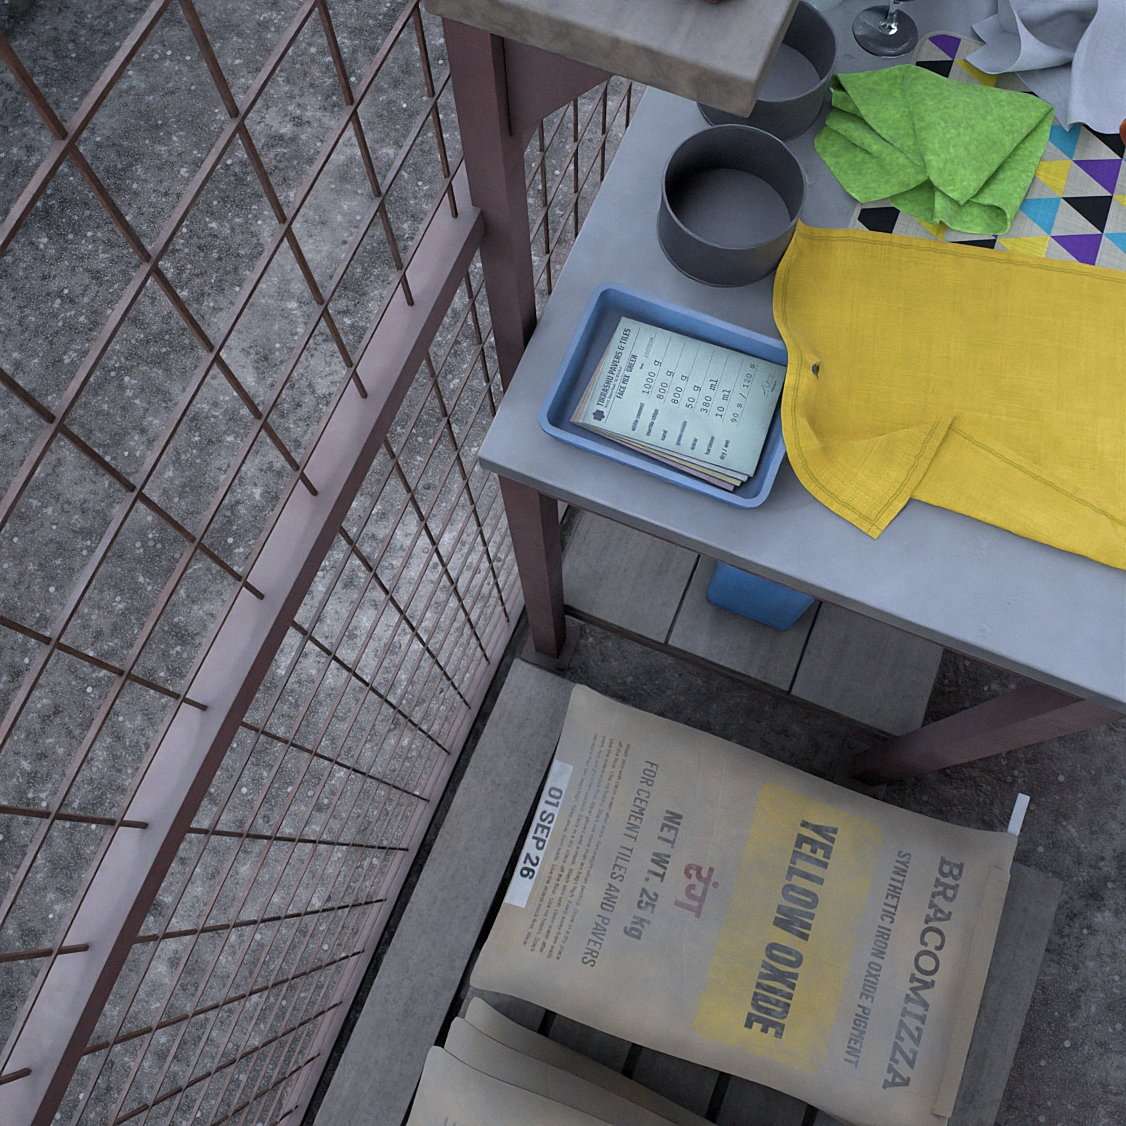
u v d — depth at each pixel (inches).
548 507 39.61
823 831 46.08
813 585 32.85
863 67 38.49
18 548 67.84
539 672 60.99
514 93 24.52
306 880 62.14
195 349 72.17
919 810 63.83
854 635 58.07
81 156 13.73
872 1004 44.05
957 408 34.42
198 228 74.96
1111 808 64.01
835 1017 43.88
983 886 46.73
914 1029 43.81
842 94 37.45
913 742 52.63
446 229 28.54
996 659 32.68
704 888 45.30
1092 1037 60.13
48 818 19.36
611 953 44.49
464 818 58.54
